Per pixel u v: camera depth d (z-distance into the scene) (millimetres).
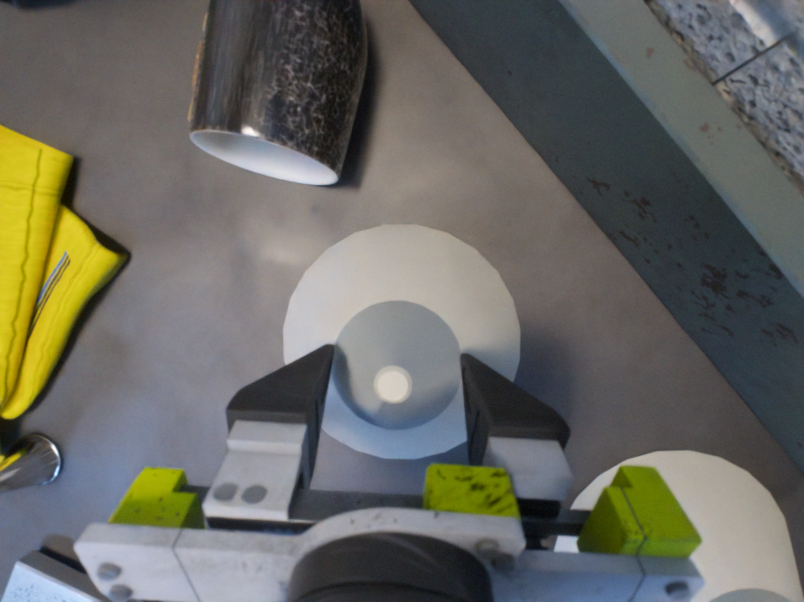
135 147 254
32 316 256
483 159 245
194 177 254
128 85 252
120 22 249
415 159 247
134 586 111
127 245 259
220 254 257
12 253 241
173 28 248
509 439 130
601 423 254
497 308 231
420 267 215
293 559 103
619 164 183
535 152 243
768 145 162
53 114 255
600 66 150
